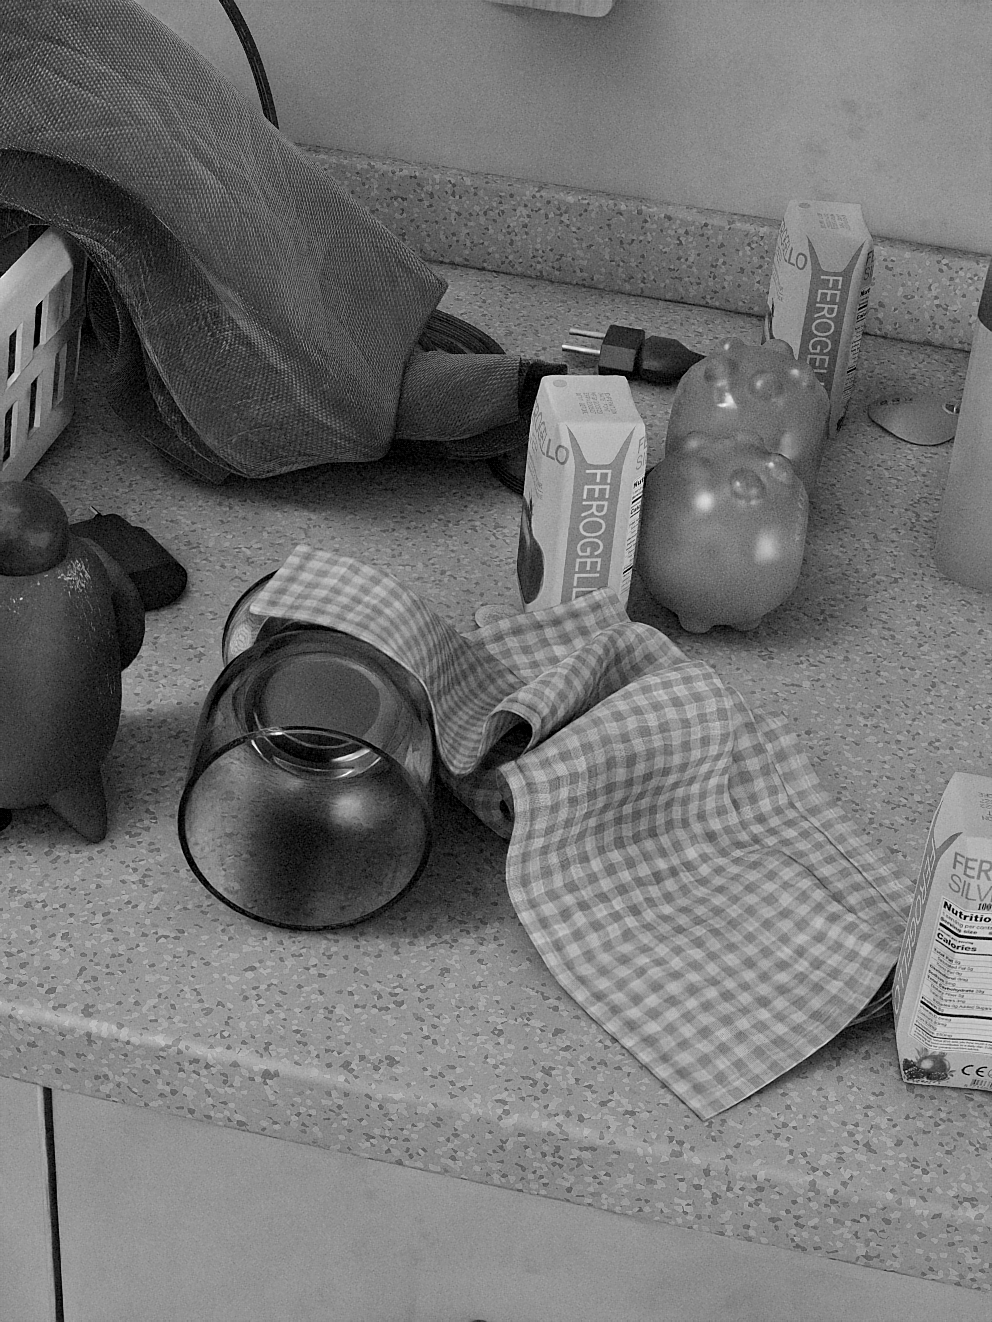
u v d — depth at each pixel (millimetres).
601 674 851
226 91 979
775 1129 739
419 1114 742
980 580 1008
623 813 821
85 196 929
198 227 916
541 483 903
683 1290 785
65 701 792
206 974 777
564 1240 784
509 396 1005
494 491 1047
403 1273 811
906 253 1174
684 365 1134
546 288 1220
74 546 791
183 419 1010
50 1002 760
